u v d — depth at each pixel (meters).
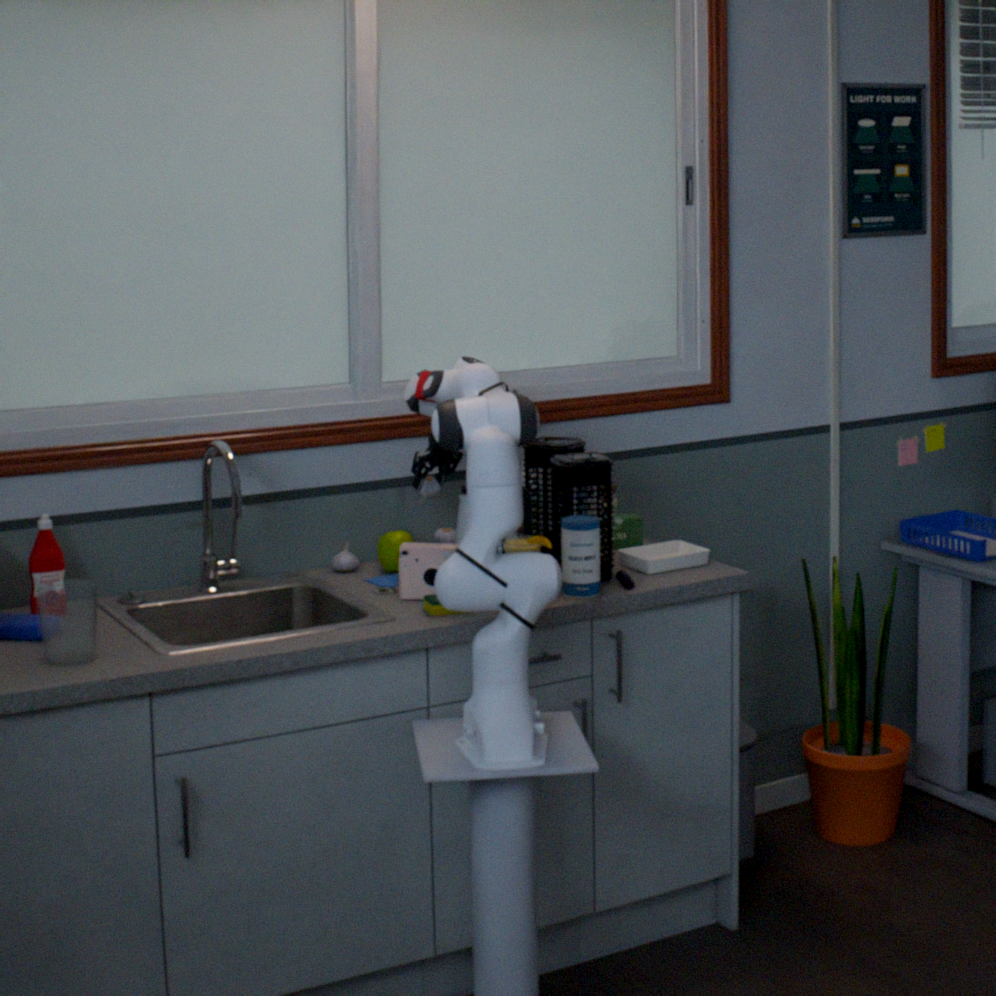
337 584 3.918
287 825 3.430
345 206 4.181
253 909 3.390
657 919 4.002
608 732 3.842
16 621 3.453
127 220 3.893
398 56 4.213
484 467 3.376
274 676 3.414
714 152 4.672
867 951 3.907
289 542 4.046
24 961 3.137
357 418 4.140
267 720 3.406
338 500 4.112
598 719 3.827
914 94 5.068
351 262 4.184
